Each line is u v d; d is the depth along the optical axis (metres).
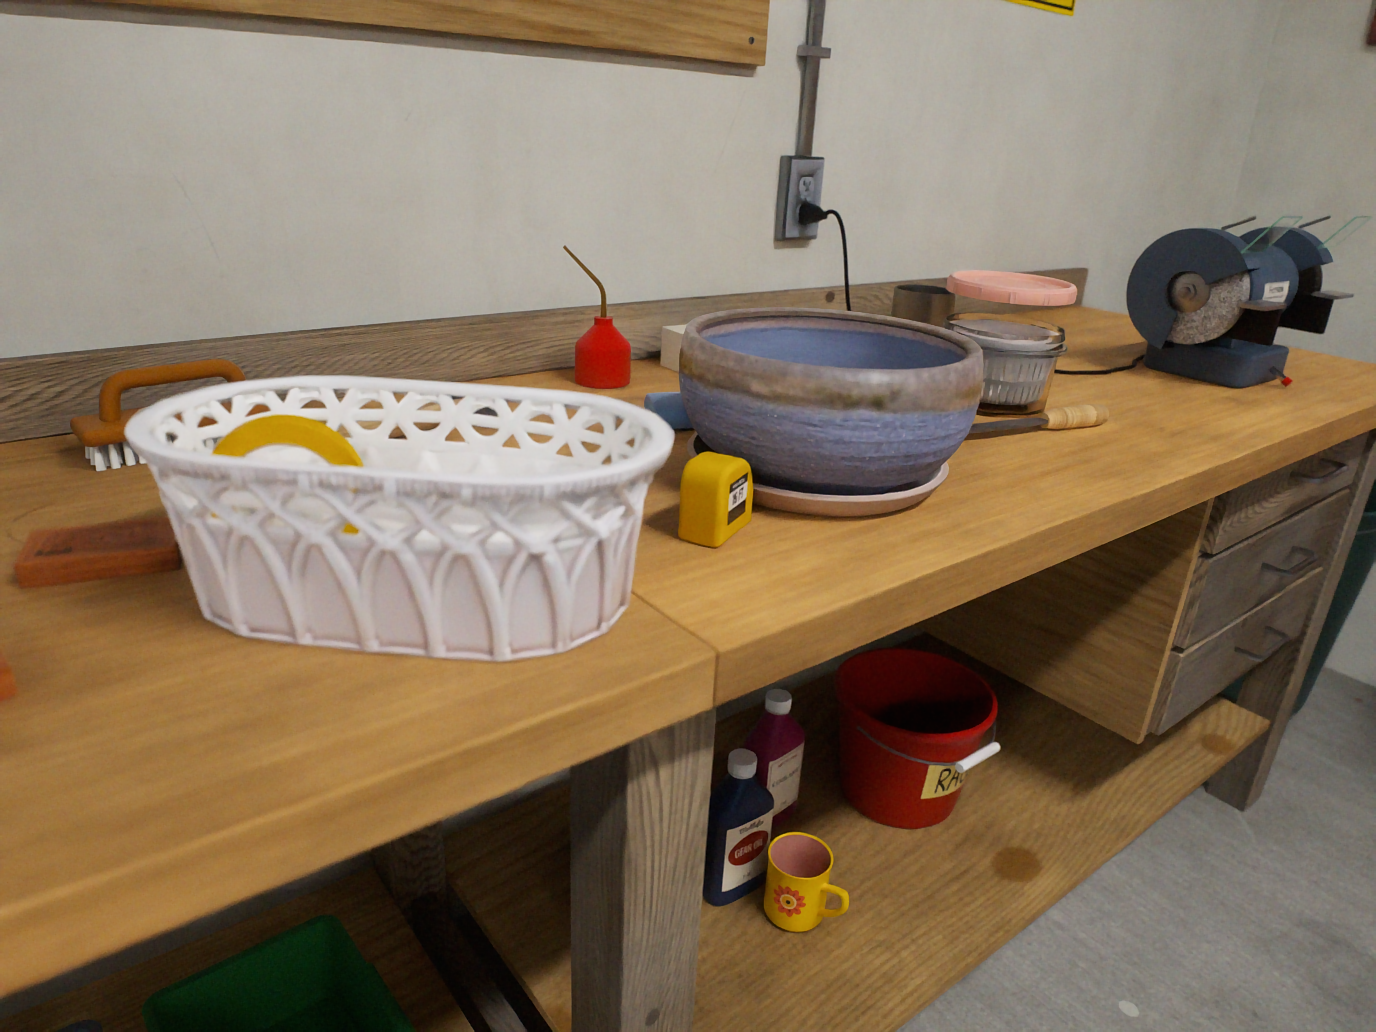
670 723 0.587
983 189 1.702
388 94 1.014
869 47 1.417
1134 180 2.012
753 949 1.204
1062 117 1.777
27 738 0.474
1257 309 1.218
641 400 1.125
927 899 1.298
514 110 1.108
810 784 1.521
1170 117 2.019
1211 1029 1.363
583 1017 0.797
